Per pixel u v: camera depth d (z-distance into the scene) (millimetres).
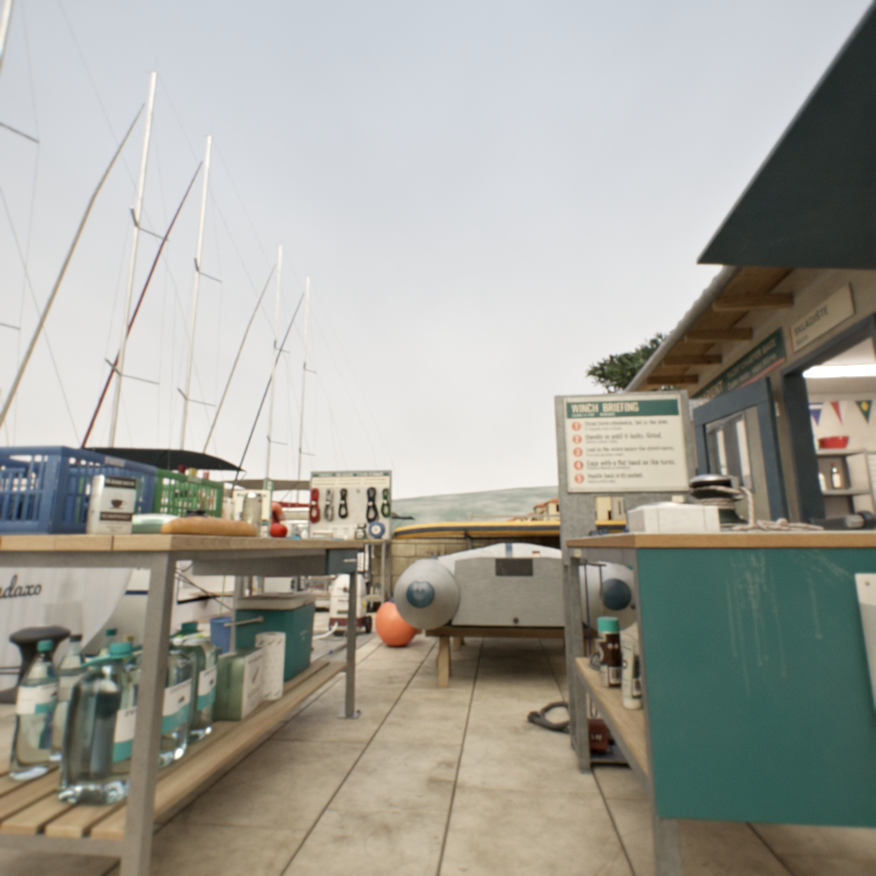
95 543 1229
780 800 971
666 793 995
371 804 1775
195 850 1509
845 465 5962
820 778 971
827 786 967
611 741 2134
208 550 1413
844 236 2261
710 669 1027
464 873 1399
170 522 1270
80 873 1404
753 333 4529
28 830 1148
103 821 1163
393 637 4438
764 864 1434
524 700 2958
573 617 2138
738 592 1047
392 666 3796
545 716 2679
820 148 1811
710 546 1067
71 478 1741
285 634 2376
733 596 1047
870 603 989
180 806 1765
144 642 1198
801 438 3921
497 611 3175
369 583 7075
